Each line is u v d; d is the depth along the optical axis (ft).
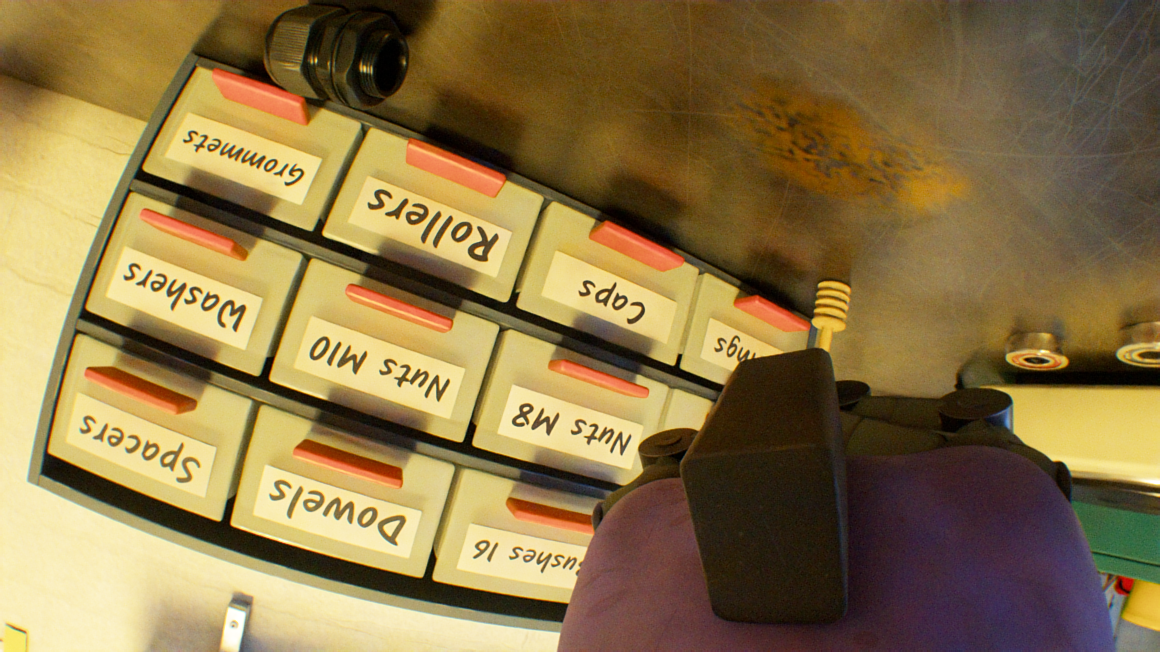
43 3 0.480
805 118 0.467
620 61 0.480
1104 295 0.489
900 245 0.632
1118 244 0.390
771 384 0.175
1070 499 0.165
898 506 0.165
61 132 0.883
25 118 0.832
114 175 0.954
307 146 0.802
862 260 0.722
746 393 0.174
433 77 0.596
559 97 0.577
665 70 0.472
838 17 0.327
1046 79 0.274
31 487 0.832
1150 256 0.372
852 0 0.305
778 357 0.207
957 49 0.299
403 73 0.523
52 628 0.811
